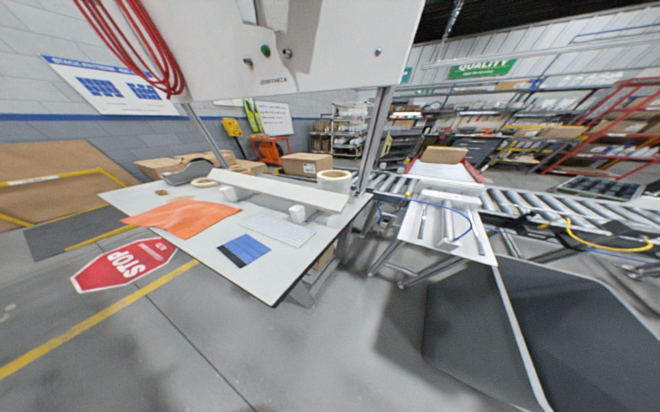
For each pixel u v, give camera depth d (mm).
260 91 408
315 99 3991
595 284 492
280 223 411
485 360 412
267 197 548
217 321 796
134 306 861
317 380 615
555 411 432
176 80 481
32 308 853
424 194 698
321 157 1124
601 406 377
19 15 1144
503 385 349
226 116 2536
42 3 1184
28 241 1320
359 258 1155
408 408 555
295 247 333
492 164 3464
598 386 395
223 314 825
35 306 862
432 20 6115
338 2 241
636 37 1512
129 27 437
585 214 707
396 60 260
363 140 3877
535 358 527
